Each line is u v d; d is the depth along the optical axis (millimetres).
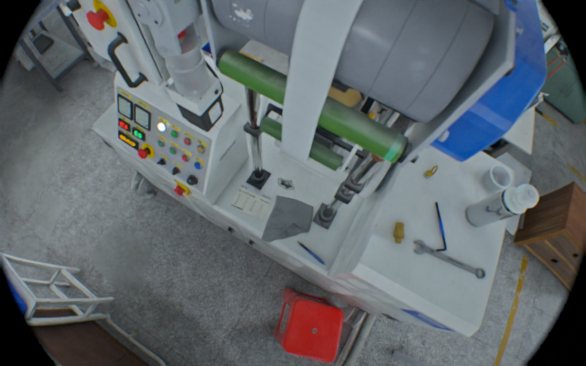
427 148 832
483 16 290
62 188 1792
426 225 729
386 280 666
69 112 2046
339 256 946
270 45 418
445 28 290
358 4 301
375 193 947
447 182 789
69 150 1914
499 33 290
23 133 1932
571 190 1611
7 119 1969
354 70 361
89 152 1923
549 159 2303
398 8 298
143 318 1528
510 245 1918
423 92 331
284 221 1049
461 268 688
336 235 1046
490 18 291
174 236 1745
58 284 1431
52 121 2000
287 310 1629
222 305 1607
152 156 923
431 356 1572
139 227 1745
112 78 2216
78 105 2080
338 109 458
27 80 2148
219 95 636
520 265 1859
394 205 745
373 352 1565
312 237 1035
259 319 1594
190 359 1466
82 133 1981
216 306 1601
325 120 466
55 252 1614
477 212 696
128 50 490
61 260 1599
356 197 1117
